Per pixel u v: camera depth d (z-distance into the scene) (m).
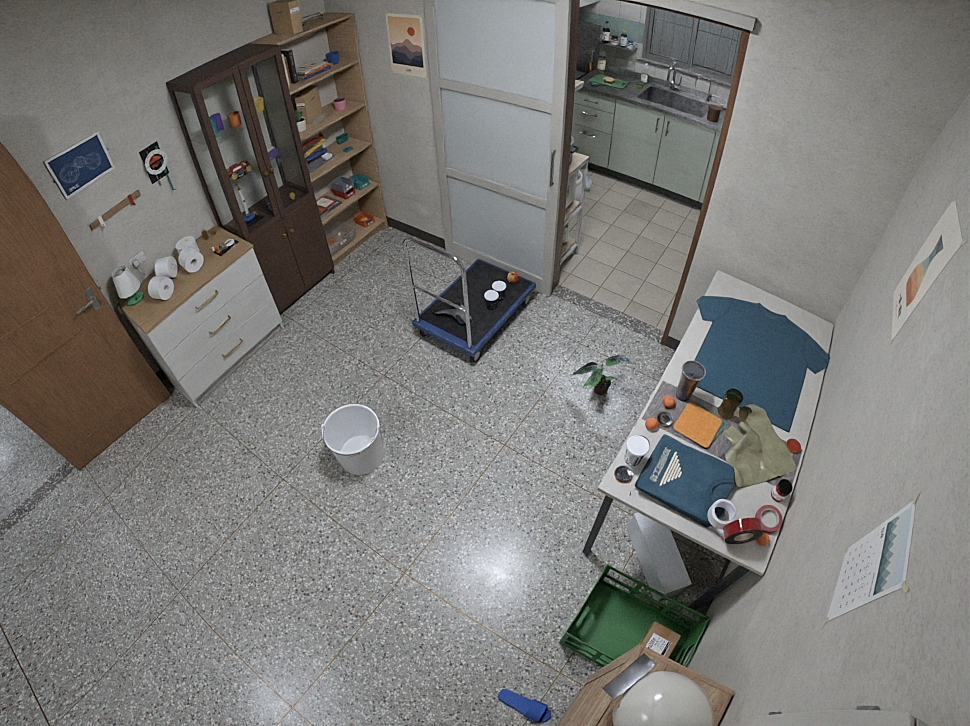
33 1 1.737
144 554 2.470
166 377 3.266
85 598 2.267
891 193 1.843
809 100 1.832
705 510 1.792
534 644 2.227
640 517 2.439
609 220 4.265
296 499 2.731
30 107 1.859
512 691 2.084
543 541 2.565
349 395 3.180
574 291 3.716
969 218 1.097
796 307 2.499
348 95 3.432
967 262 1.022
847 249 2.160
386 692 2.081
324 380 3.259
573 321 3.529
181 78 2.353
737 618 1.665
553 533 2.591
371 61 3.133
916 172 1.710
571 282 3.778
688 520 1.807
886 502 0.978
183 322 2.764
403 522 2.648
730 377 2.215
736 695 1.203
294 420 3.067
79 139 2.098
